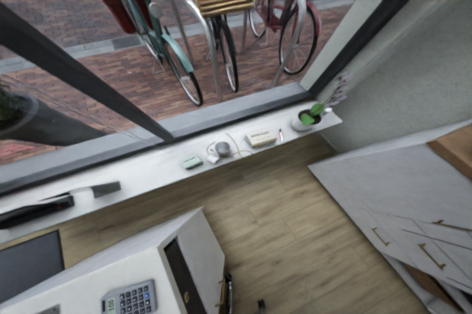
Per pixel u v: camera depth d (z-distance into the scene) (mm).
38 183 716
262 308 862
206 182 1229
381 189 699
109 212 1124
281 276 994
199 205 1158
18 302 394
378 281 996
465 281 588
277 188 1223
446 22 514
